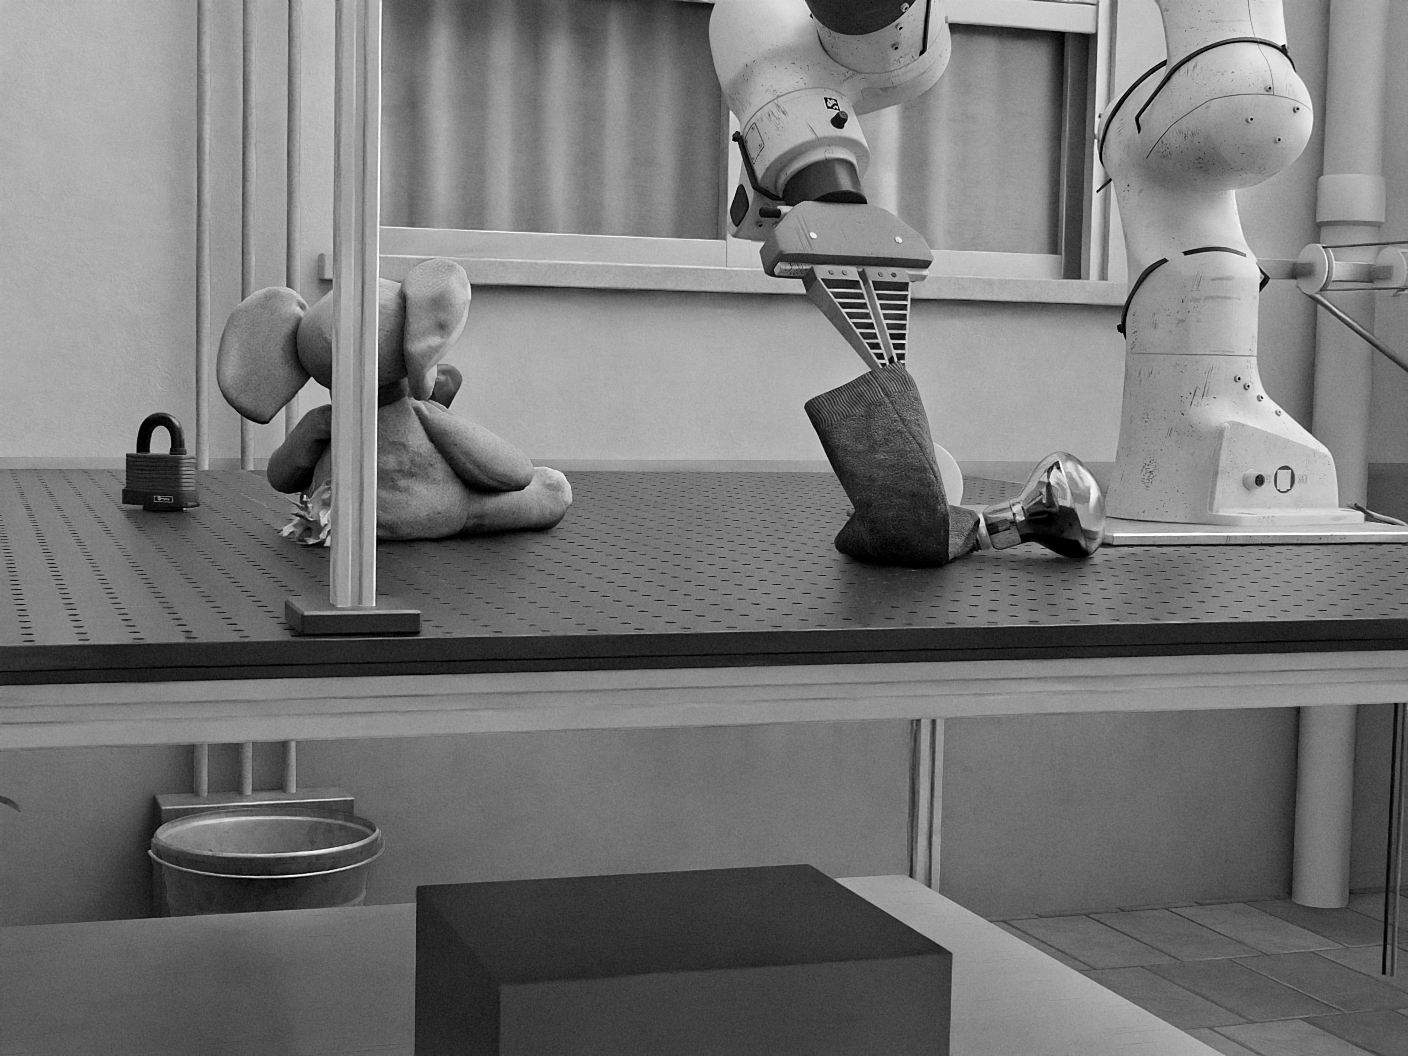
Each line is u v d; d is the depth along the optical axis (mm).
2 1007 2160
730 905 1855
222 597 1248
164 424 1874
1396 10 3631
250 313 1656
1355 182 3500
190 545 1563
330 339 1605
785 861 3367
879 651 1178
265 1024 2124
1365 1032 2927
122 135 2953
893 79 1680
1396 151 3653
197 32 2947
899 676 1193
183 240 2992
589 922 1790
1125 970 3204
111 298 2965
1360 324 3526
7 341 2924
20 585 1286
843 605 1277
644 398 3236
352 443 1114
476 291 3137
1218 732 3616
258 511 1893
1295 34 3568
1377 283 3416
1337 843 3591
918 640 1183
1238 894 3655
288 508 1935
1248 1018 2985
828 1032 1696
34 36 2905
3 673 1036
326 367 1616
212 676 1067
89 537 1608
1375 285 3421
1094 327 3485
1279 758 3661
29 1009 2155
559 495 1755
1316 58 3586
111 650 1050
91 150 2941
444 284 1595
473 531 1686
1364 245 3232
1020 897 3513
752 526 1848
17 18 2896
